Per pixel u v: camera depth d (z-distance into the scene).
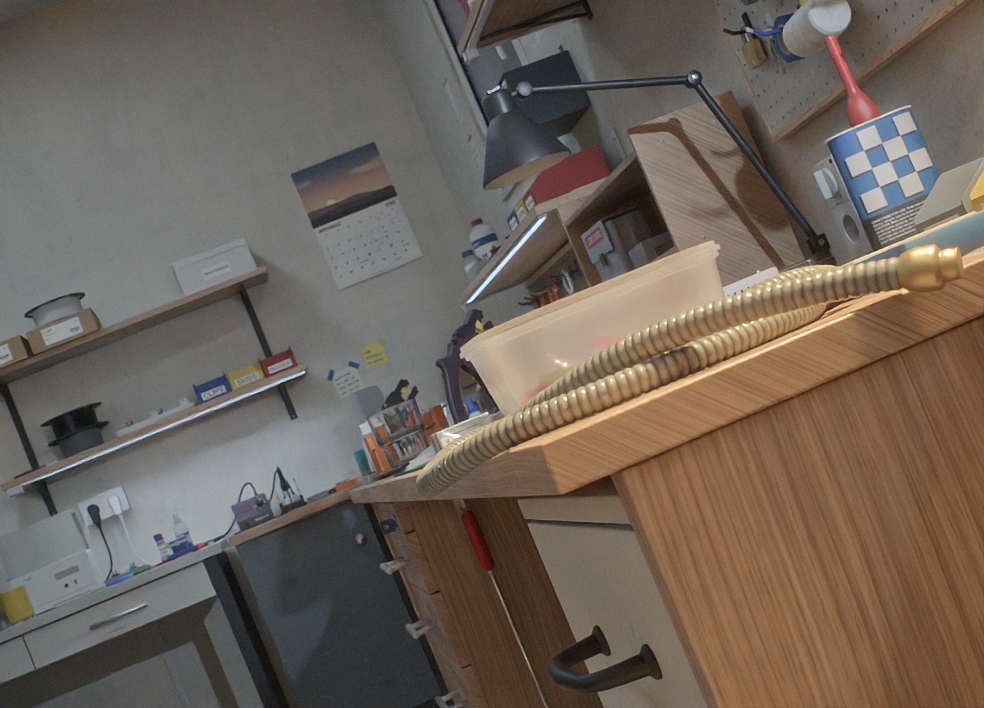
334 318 4.755
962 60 1.620
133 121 4.740
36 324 4.478
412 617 4.683
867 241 1.821
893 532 0.666
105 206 4.699
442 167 4.814
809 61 1.931
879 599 0.662
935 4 1.583
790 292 0.685
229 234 4.740
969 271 0.679
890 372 0.674
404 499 1.501
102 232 4.689
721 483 0.658
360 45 4.863
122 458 4.621
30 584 4.223
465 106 4.131
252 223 4.754
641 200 2.804
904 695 0.658
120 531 4.596
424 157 4.850
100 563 4.577
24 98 4.702
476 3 2.552
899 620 0.662
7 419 4.588
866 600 0.661
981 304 0.678
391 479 1.691
